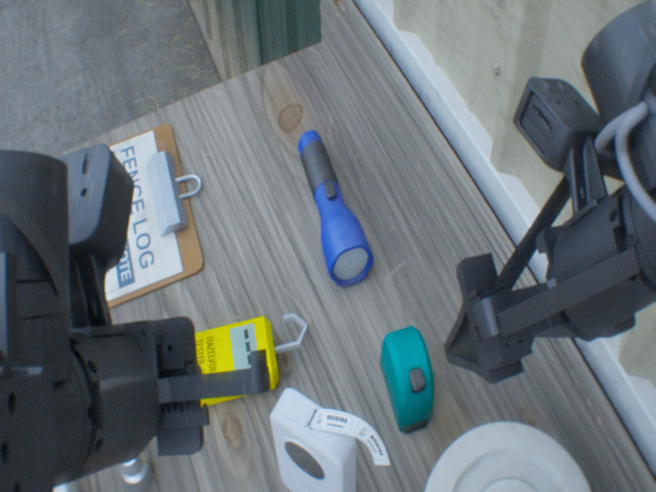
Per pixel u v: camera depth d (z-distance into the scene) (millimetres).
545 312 350
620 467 546
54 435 229
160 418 344
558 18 560
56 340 255
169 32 2500
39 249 243
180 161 898
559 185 411
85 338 302
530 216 672
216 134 922
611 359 583
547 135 386
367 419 688
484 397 694
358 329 747
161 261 801
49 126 2253
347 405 697
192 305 772
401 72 884
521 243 391
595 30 514
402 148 837
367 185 860
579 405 590
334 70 984
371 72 864
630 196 336
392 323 749
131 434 311
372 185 860
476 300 370
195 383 332
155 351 335
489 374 365
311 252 807
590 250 356
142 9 2596
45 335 249
